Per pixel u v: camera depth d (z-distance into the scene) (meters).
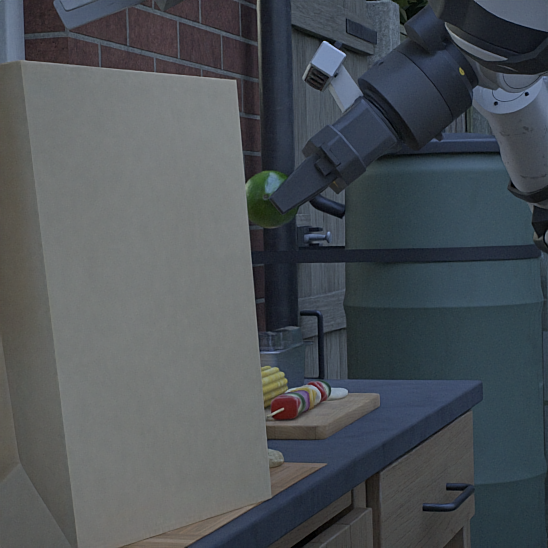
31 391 1.101
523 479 2.764
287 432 1.650
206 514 1.215
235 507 1.251
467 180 2.711
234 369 1.267
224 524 1.196
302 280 3.468
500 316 2.734
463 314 2.711
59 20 2.267
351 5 3.916
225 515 1.229
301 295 3.459
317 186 1.371
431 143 2.707
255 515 1.234
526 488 2.778
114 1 0.994
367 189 2.780
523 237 2.772
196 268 1.233
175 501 1.181
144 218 1.183
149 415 1.163
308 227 3.415
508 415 2.747
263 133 3.011
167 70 2.639
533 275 2.802
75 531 1.079
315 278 3.568
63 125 1.118
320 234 3.446
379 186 2.757
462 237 2.711
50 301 1.085
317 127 3.603
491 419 2.731
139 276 1.171
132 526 1.133
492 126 1.504
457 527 2.017
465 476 2.075
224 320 1.260
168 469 1.177
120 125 1.171
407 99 1.379
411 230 2.724
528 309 2.777
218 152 1.274
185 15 2.725
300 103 3.474
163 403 1.179
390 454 1.650
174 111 1.229
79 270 1.114
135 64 2.505
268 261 2.817
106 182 1.150
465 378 2.718
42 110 1.101
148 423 1.161
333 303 3.632
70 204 1.114
